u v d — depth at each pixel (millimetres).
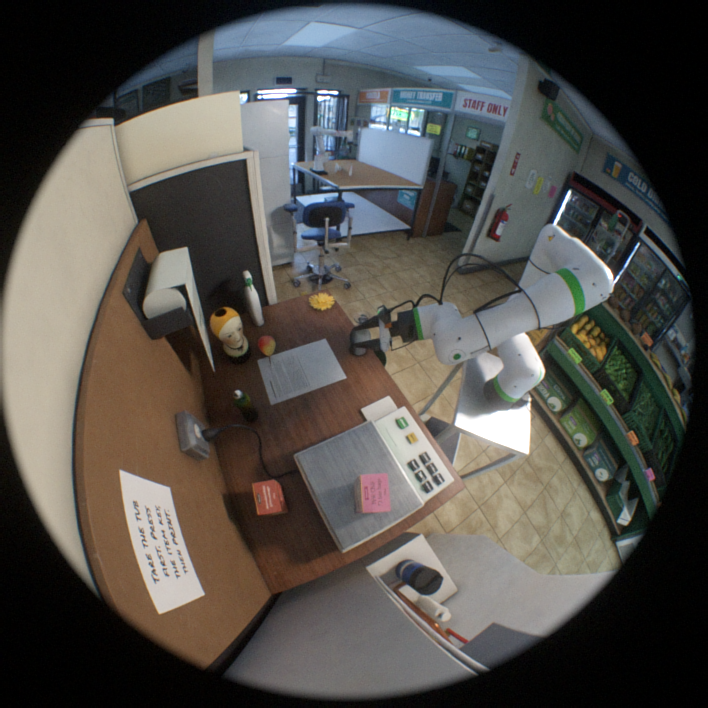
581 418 1447
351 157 4395
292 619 318
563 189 2560
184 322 511
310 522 599
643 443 806
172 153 482
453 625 321
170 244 697
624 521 842
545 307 449
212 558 326
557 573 899
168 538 243
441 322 622
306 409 824
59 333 192
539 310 459
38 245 133
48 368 158
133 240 466
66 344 206
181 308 481
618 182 1737
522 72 898
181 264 511
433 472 658
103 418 228
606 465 1163
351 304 2461
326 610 327
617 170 1619
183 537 284
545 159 1913
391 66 2629
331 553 546
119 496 193
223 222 751
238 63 1943
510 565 441
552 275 449
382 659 125
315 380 898
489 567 506
